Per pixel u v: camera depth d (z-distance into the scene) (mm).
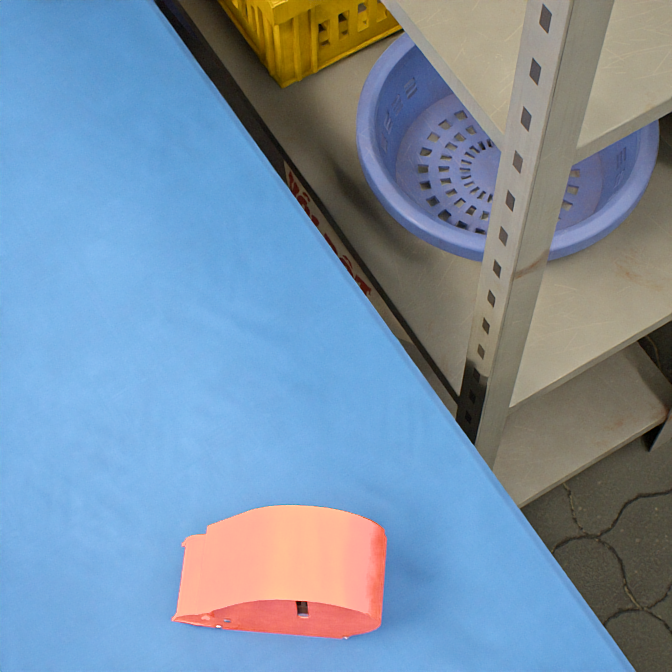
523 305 1110
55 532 1059
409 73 1433
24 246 1170
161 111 1229
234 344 1126
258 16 1431
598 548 1786
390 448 1084
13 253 1167
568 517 1805
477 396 1272
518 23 977
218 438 1090
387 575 1039
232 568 960
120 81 1244
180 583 1021
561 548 1787
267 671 1009
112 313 1141
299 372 1114
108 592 1037
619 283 1392
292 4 1365
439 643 1016
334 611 949
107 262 1162
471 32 974
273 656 1014
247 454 1084
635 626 1741
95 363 1121
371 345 1124
